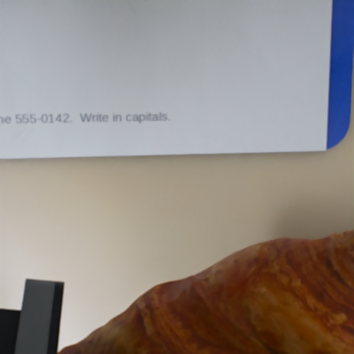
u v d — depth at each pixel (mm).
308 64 360
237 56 355
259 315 148
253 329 149
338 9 359
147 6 345
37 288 156
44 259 363
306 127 365
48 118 348
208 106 357
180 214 369
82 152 353
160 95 353
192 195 368
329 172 375
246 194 371
